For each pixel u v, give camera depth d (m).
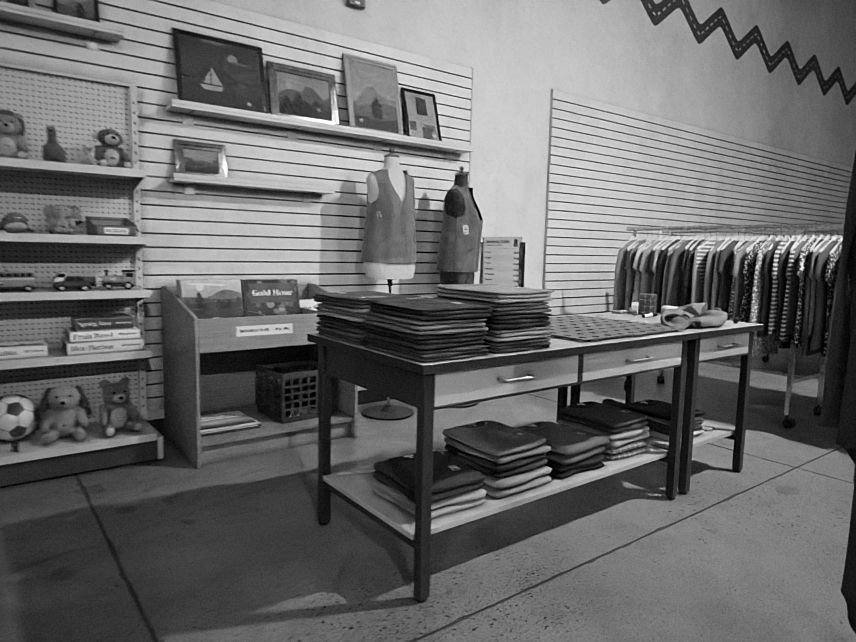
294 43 3.703
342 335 2.170
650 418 2.997
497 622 1.805
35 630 1.720
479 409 4.218
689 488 2.806
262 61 3.563
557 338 2.365
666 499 2.739
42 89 2.929
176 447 3.283
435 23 4.329
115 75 3.147
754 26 6.961
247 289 3.354
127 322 3.021
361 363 2.114
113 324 2.985
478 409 4.217
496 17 4.660
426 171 4.393
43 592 1.906
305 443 3.381
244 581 1.994
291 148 3.761
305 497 2.673
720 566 2.159
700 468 3.148
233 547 2.217
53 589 1.924
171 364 3.278
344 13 3.901
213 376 3.588
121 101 3.136
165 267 3.392
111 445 2.918
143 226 3.302
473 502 2.101
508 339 1.992
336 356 2.256
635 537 2.365
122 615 1.798
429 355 1.795
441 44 4.379
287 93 3.663
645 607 1.898
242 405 3.714
